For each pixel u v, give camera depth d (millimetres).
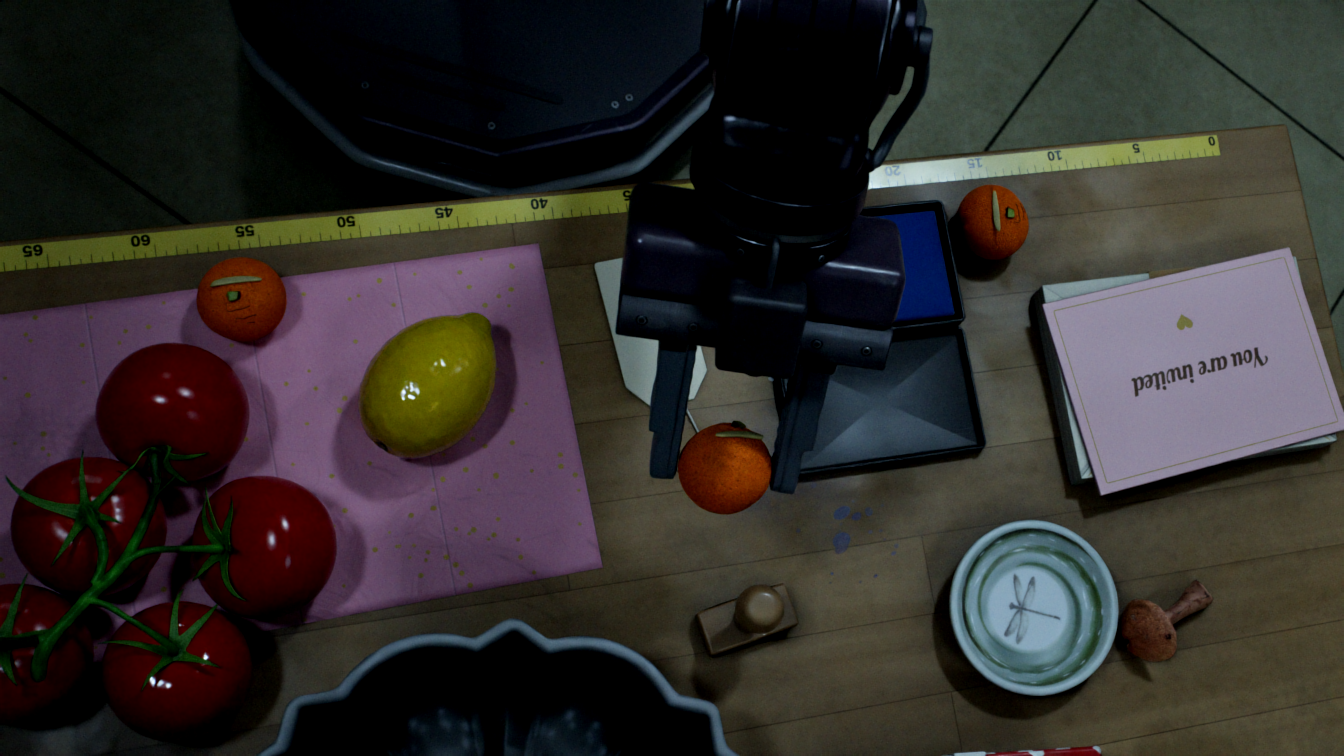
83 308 859
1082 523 973
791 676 915
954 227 987
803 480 936
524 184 1668
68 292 859
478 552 885
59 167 1731
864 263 683
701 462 739
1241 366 992
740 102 633
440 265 908
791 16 603
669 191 691
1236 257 1030
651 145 1708
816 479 938
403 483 882
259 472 866
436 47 1587
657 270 670
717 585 914
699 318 687
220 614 810
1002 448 969
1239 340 995
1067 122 2028
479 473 893
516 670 850
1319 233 2086
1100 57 2055
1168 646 941
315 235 895
